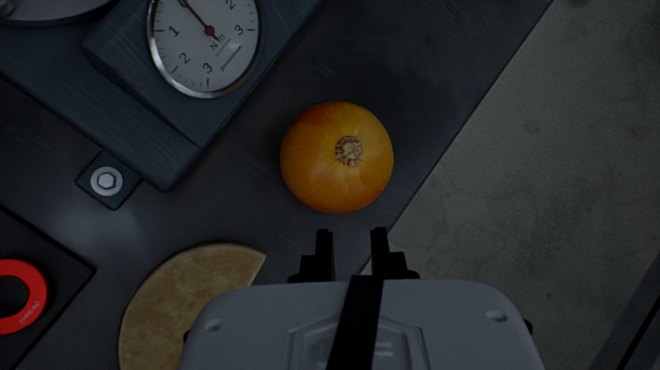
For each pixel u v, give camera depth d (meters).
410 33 0.533
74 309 0.451
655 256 1.634
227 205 0.483
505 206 1.543
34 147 0.453
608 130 1.630
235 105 0.437
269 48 0.441
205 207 0.479
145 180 0.470
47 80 0.406
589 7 1.644
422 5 0.538
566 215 1.582
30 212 0.449
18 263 0.420
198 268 0.446
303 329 0.172
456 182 1.515
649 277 1.624
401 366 0.155
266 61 0.443
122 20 0.367
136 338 0.434
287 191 0.496
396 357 0.159
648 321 1.622
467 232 1.512
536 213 1.562
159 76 0.390
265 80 0.498
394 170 0.520
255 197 0.489
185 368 0.163
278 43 0.445
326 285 0.196
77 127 0.412
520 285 1.535
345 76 0.515
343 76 0.515
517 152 1.562
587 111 1.620
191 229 0.475
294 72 0.505
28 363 0.442
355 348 0.153
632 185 1.635
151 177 0.418
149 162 0.417
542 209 1.567
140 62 0.379
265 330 0.173
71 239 0.454
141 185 0.469
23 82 0.403
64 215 0.454
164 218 0.471
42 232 0.450
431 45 0.537
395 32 0.530
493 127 1.551
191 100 0.411
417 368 0.153
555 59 1.609
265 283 0.486
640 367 1.596
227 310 0.186
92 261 0.456
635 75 1.662
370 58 0.522
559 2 1.623
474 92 0.544
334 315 0.179
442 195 1.504
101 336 0.454
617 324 1.591
